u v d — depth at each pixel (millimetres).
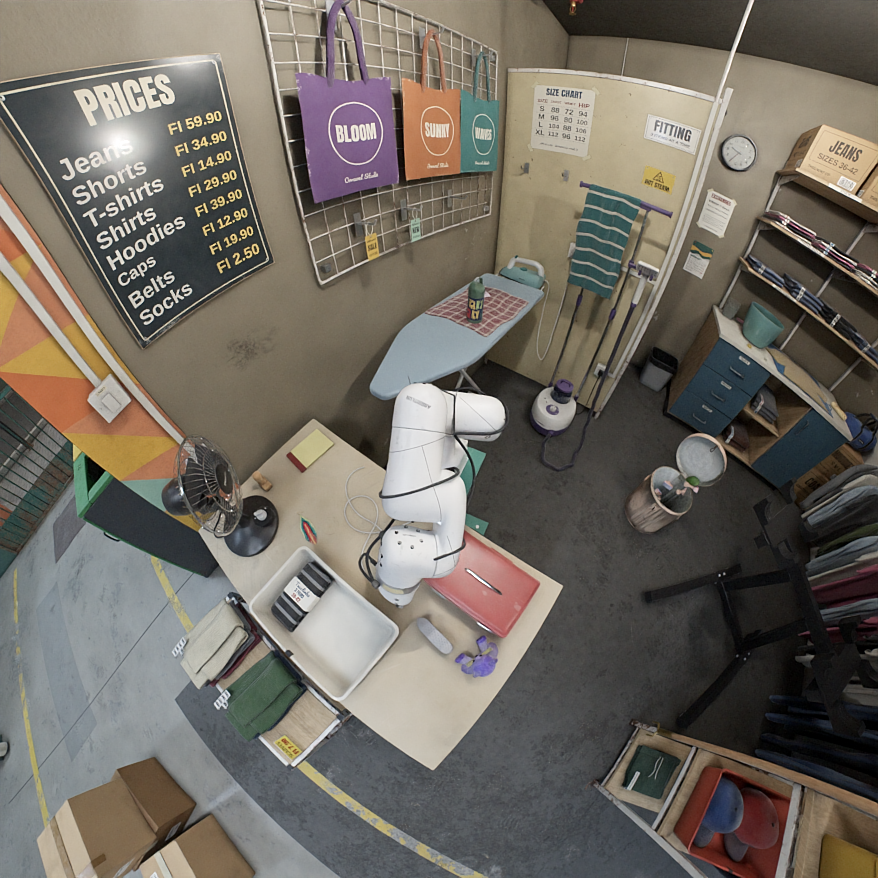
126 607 1202
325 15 238
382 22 317
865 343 584
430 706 553
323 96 386
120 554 1418
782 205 705
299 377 974
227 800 627
